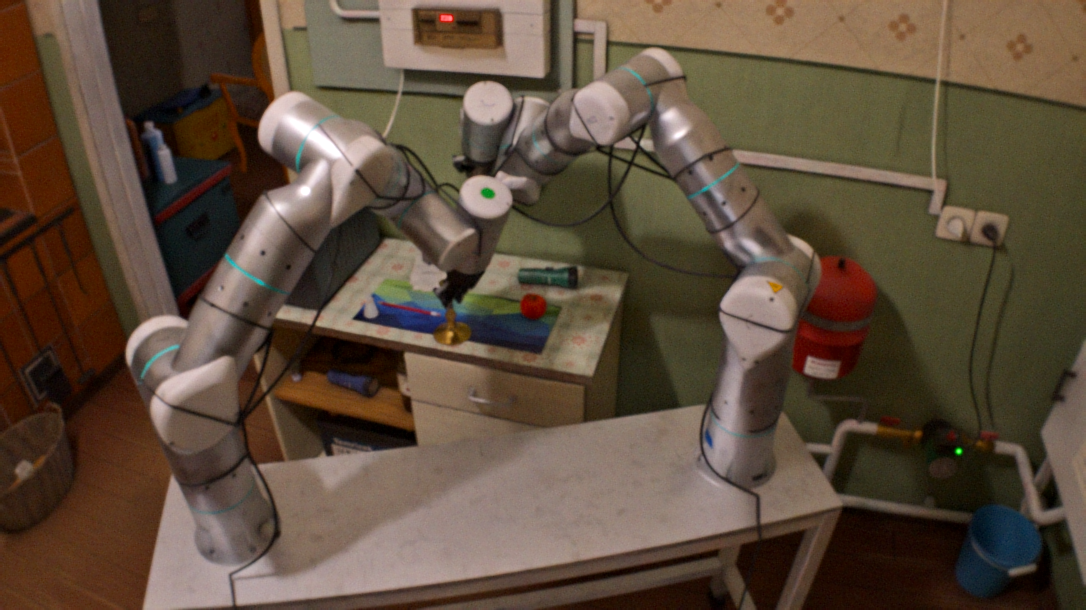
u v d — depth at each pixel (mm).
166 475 2306
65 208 2376
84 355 2560
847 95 1548
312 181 946
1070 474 1367
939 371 1844
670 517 1259
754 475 1303
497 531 1237
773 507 1270
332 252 1799
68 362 2482
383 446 2093
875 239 1707
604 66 1662
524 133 1368
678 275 1919
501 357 1639
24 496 1997
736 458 1287
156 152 2880
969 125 1495
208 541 1150
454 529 1240
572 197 1884
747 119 1646
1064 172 1474
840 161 1633
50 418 2414
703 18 1552
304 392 1987
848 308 1594
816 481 1317
